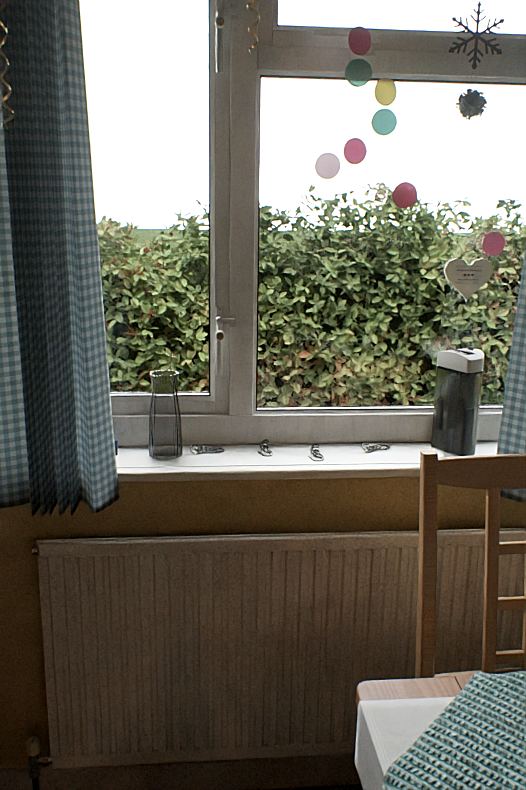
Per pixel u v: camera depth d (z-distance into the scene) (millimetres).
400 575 1738
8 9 1331
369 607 1755
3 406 1582
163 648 1731
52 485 1621
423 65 1697
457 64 1703
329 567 1719
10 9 1341
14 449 1618
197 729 1801
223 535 1683
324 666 1786
